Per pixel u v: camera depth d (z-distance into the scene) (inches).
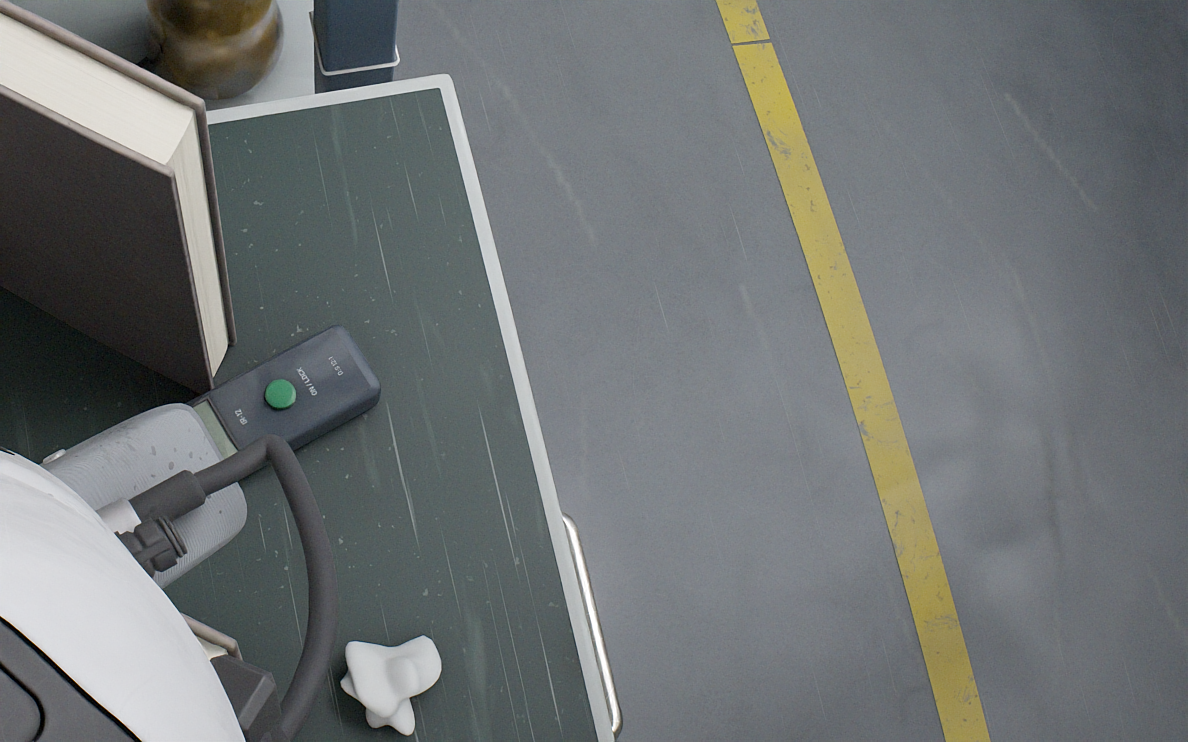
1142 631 56.93
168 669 5.46
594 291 66.11
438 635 24.83
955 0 73.78
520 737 23.87
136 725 4.91
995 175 68.70
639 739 56.01
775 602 58.76
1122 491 60.37
